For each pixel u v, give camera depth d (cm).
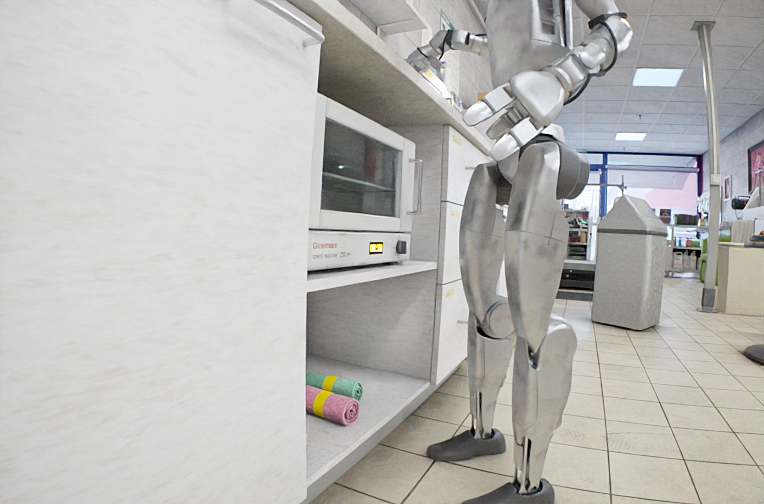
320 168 64.7
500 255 87.7
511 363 165.1
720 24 264.2
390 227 88.8
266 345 49.8
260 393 49.0
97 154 29.1
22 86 22.5
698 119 514.7
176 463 36.9
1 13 19.9
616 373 148.6
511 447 94.9
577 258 671.2
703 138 604.7
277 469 52.0
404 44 189.3
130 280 32.8
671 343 190.9
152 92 33.1
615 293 233.5
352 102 94.9
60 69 25.0
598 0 60.4
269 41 46.1
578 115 592.5
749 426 91.0
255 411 48.1
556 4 68.8
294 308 54.7
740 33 267.5
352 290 124.1
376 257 84.3
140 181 33.1
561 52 69.7
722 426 94.0
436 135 111.0
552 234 63.4
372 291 121.0
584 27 324.9
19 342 23.7
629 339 202.6
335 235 70.2
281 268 51.9
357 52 65.9
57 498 25.1
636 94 466.6
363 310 122.5
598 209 828.6
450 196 112.6
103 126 29.2
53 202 26.0
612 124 614.3
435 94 91.1
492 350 88.9
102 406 30.0
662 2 258.0
